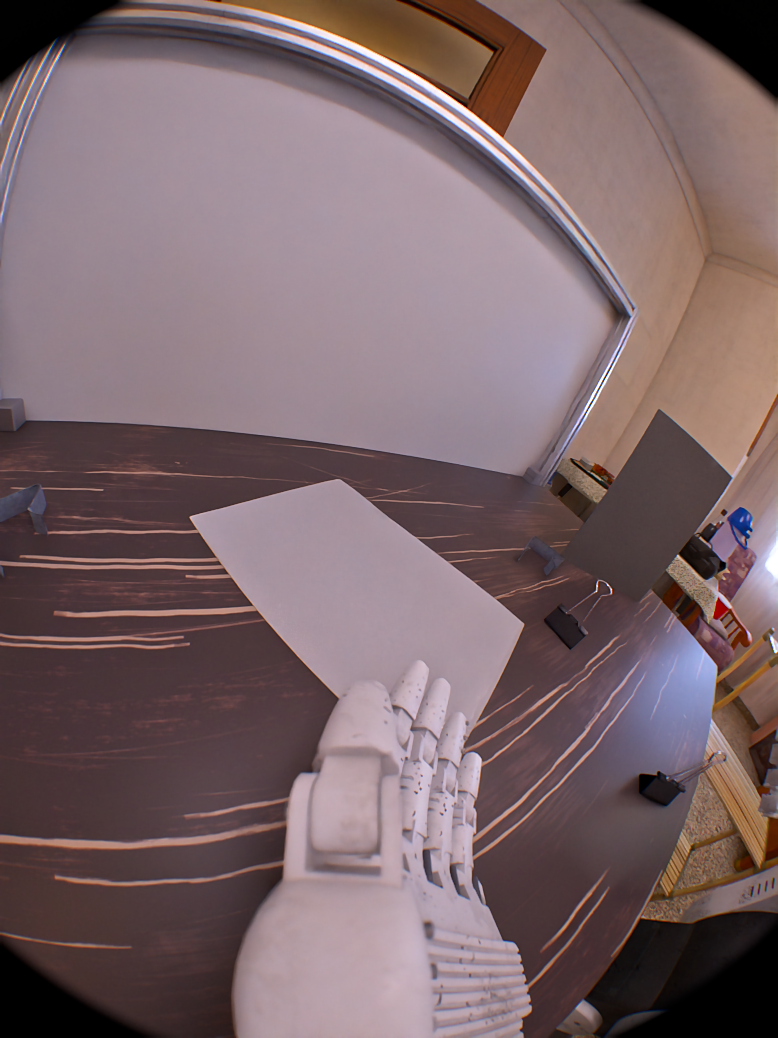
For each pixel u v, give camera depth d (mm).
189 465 342
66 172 113
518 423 696
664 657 369
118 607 177
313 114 190
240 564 257
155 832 85
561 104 411
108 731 114
